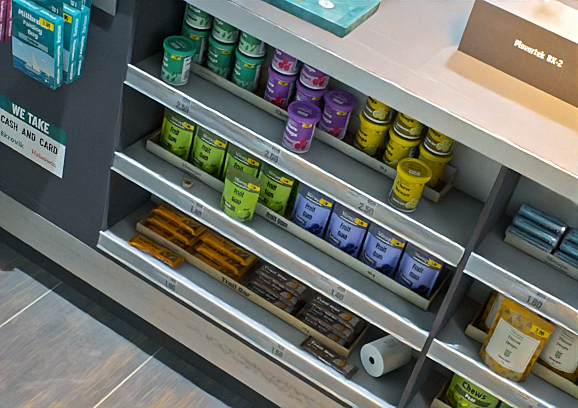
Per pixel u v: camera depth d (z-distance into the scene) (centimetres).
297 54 170.7
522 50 171.9
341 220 195.5
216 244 217.5
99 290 227.7
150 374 225.1
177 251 218.8
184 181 205.7
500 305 178.1
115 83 197.7
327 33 172.0
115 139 204.8
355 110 192.9
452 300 181.2
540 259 176.0
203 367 228.1
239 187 196.7
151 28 196.0
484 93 167.7
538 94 171.9
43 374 218.2
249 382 214.2
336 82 192.5
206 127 190.4
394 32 178.1
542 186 179.1
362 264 194.3
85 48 194.1
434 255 175.5
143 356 228.8
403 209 178.0
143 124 212.2
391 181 185.2
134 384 221.8
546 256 175.1
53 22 181.6
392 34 177.3
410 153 184.2
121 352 228.3
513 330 177.3
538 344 176.3
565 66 169.2
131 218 226.0
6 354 220.3
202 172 205.9
